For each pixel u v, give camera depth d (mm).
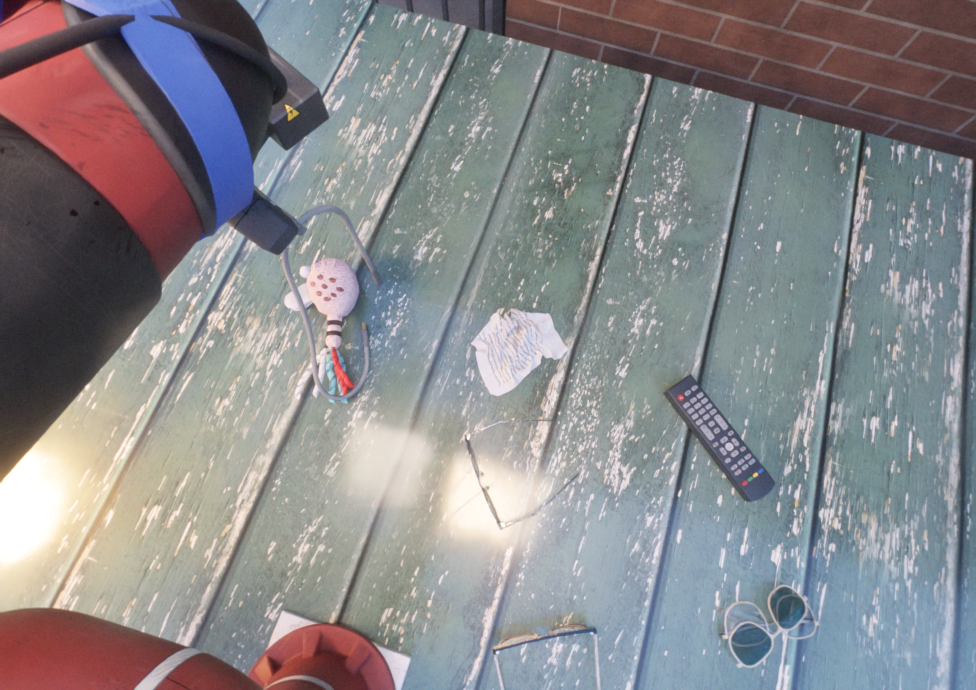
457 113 927
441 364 784
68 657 347
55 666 339
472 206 869
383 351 789
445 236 851
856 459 752
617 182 889
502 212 866
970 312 827
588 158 903
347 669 624
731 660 670
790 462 749
